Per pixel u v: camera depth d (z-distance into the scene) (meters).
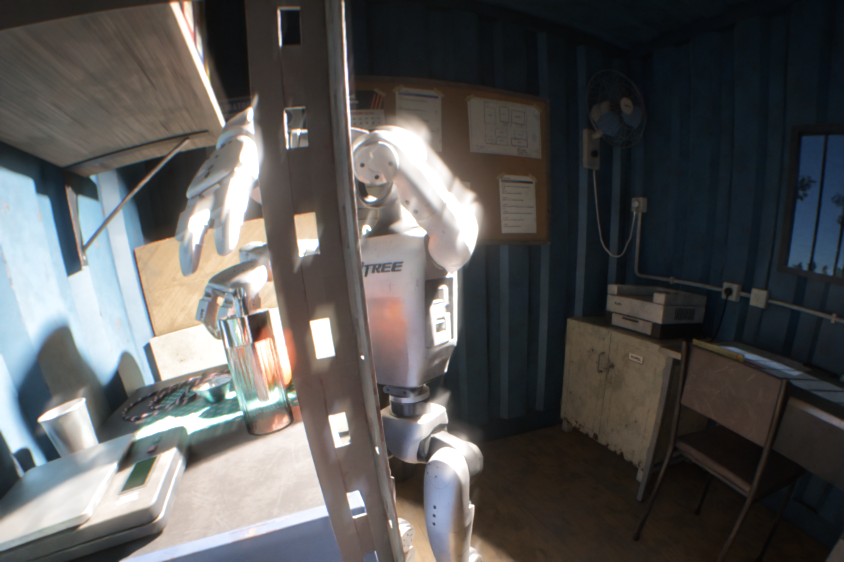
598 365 1.850
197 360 0.898
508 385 2.164
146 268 0.753
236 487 0.331
